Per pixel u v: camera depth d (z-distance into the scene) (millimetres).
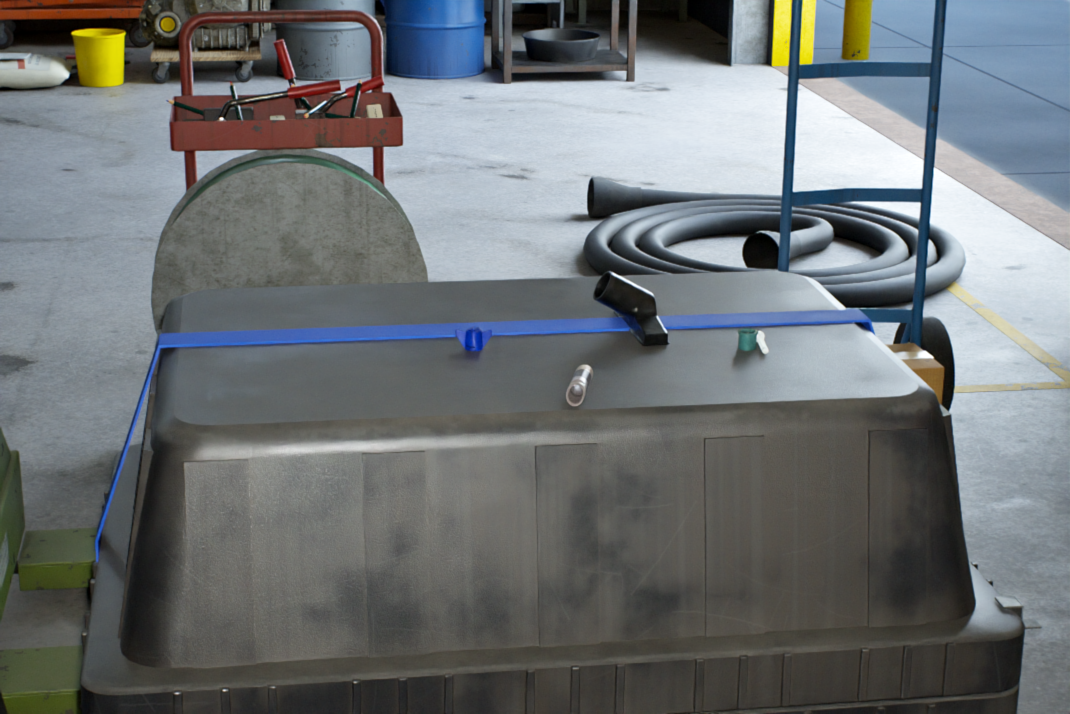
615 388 2202
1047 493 4141
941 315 5408
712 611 2158
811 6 9375
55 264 5838
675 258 5697
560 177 7044
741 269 5578
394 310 2491
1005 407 4670
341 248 3998
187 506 2054
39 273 5740
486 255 5984
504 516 2113
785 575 2170
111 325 5246
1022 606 2240
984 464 4303
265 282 3996
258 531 2074
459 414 2113
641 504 2134
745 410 2149
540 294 2568
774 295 2574
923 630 2185
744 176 7088
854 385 2220
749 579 2160
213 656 2080
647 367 2276
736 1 9411
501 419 2111
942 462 2196
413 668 2087
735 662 2136
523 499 2114
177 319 2451
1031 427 4536
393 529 2091
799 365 2289
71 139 7617
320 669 2081
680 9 10849
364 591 2100
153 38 8903
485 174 7081
